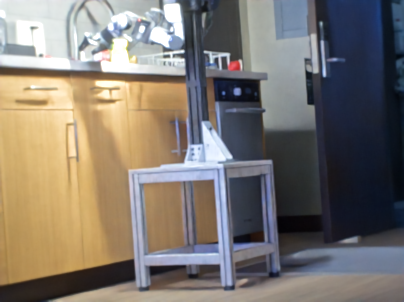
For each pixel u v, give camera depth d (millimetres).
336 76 6134
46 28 5348
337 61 5982
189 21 4517
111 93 4713
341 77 6194
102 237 4591
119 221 4704
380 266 4697
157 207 4964
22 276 4142
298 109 7016
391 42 9793
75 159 4467
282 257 5390
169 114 5100
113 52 4793
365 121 6456
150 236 4900
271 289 4219
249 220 5675
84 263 4475
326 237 5953
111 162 4681
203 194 5317
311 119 6976
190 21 4515
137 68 4835
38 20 5299
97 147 4602
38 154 4268
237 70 5703
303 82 6994
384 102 6875
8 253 4082
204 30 4770
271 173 4635
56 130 4373
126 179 4768
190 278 4788
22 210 4166
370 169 6475
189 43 4519
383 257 5060
